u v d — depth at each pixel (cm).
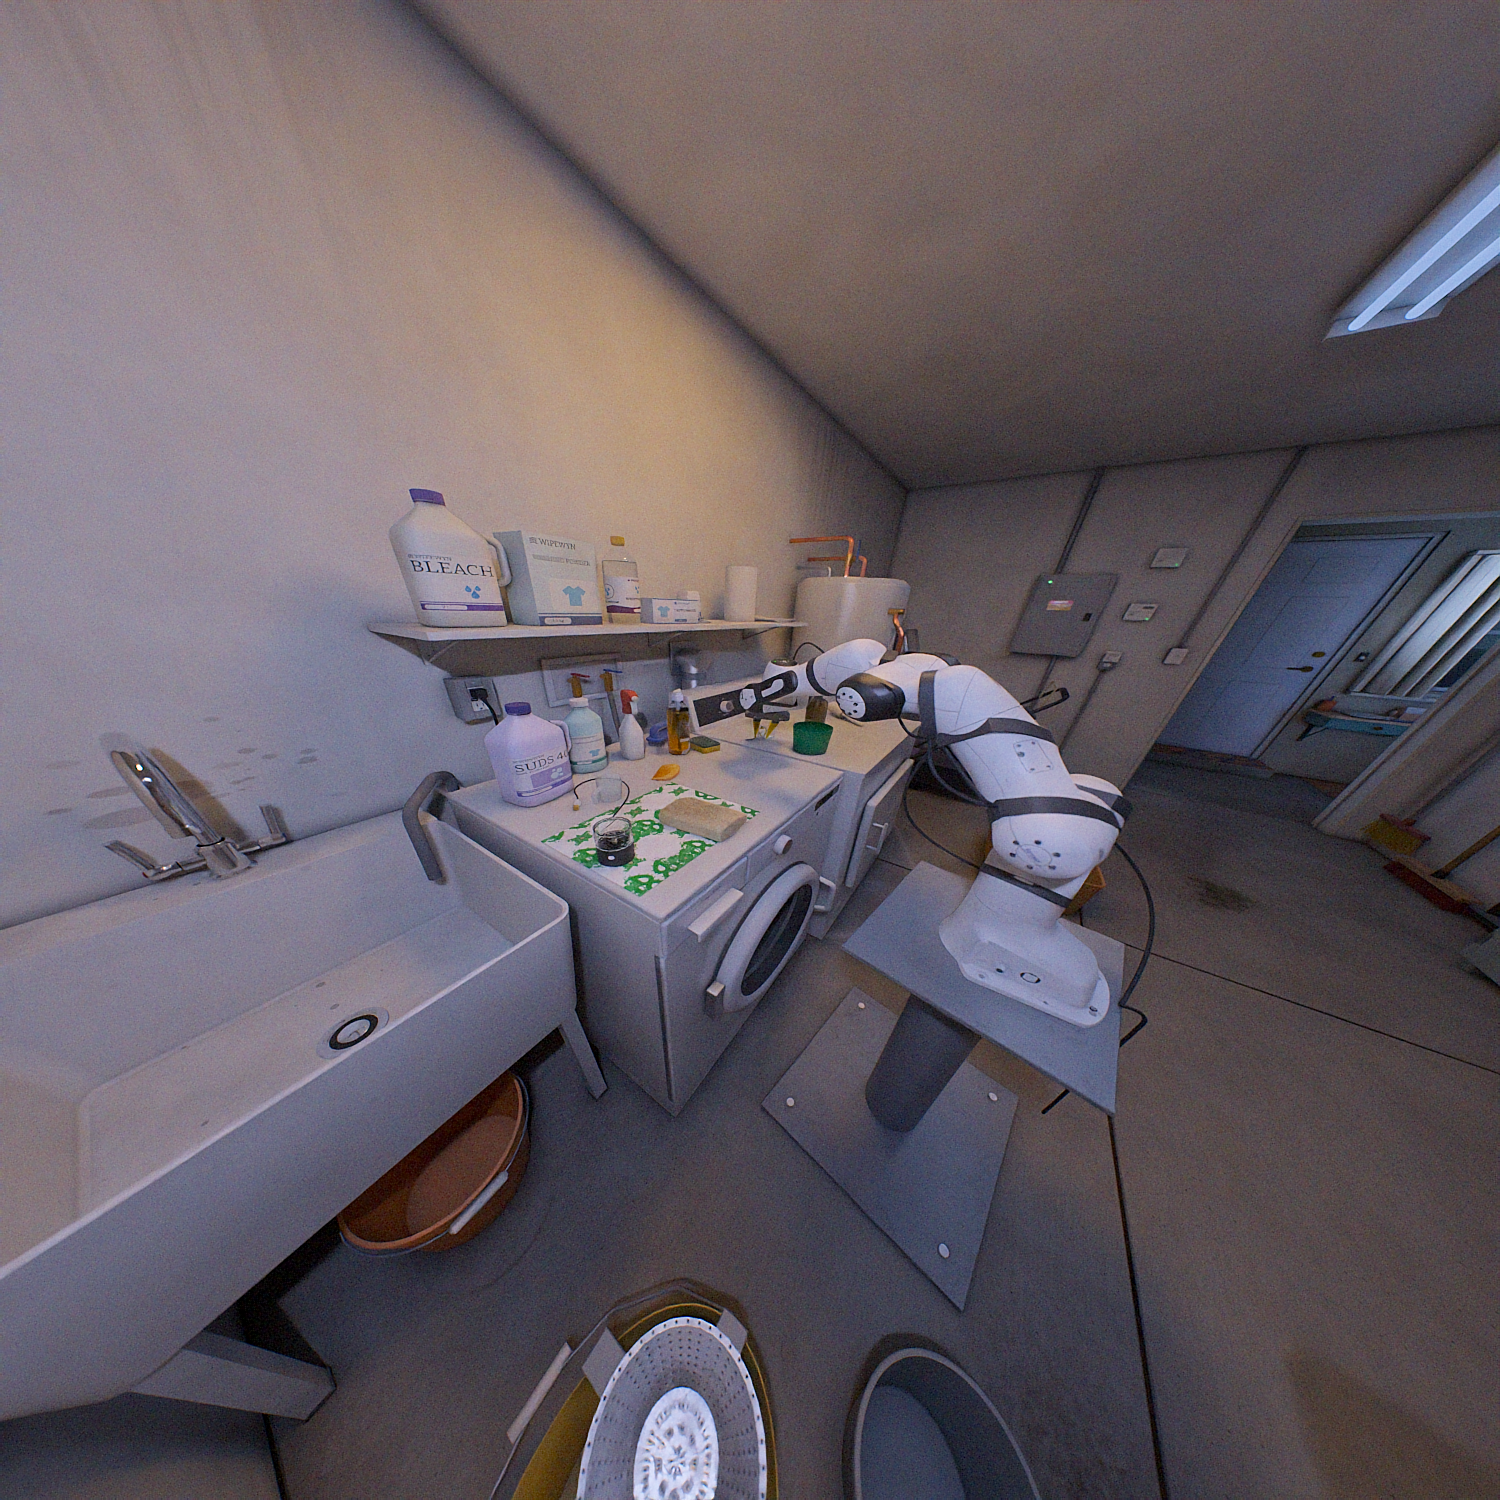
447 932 88.1
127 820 60.9
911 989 57.4
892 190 79.4
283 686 69.3
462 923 90.7
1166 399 150.5
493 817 78.7
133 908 59.6
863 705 59.8
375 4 54.6
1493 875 168.7
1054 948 55.1
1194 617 225.4
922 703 54.8
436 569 66.1
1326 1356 66.0
